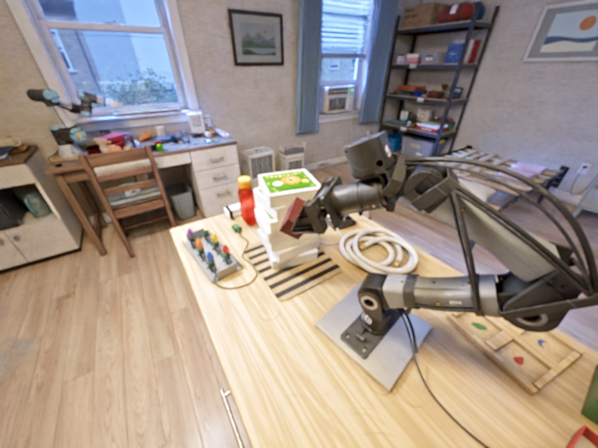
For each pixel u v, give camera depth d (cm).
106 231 230.1
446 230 228.3
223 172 222.2
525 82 271.2
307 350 58.4
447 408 48.5
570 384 52.1
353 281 76.9
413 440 44.5
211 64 231.4
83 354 132.4
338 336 60.1
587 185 256.2
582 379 52.9
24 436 103.5
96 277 180.3
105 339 139.6
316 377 53.4
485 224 35.7
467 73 312.5
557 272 33.0
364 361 55.0
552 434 45.1
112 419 108.1
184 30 209.7
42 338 140.4
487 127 312.1
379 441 44.4
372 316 55.9
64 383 120.6
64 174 164.8
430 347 58.9
